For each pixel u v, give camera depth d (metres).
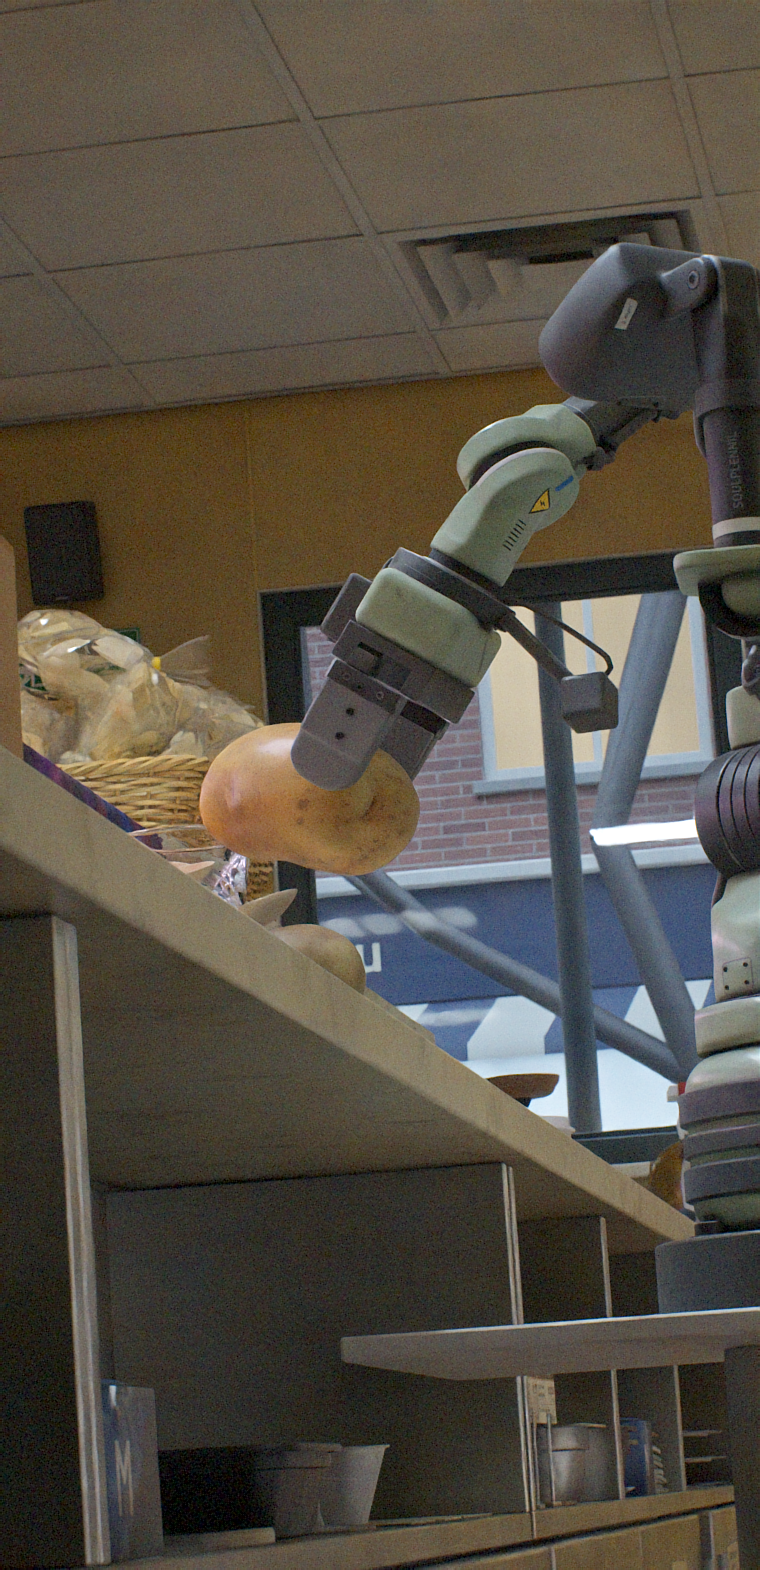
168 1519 1.842
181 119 6.061
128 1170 2.507
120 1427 1.503
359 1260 2.618
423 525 7.513
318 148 6.225
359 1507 2.140
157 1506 1.553
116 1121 2.186
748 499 1.676
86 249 6.661
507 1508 2.570
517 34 5.792
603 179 6.474
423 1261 2.611
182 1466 1.838
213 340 7.236
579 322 1.726
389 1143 2.431
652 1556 3.260
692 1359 2.134
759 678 2.033
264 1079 2.016
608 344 1.723
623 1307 3.794
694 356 1.747
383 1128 2.329
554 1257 3.215
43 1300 1.384
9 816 1.277
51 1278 1.385
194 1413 2.617
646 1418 3.769
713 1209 1.974
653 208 6.634
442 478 7.524
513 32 5.783
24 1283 1.386
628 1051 15.597
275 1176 2.624
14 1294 1.386
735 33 5.839
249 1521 1.837
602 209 6.616
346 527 7.538
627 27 5.790
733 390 1.682
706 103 6.138
